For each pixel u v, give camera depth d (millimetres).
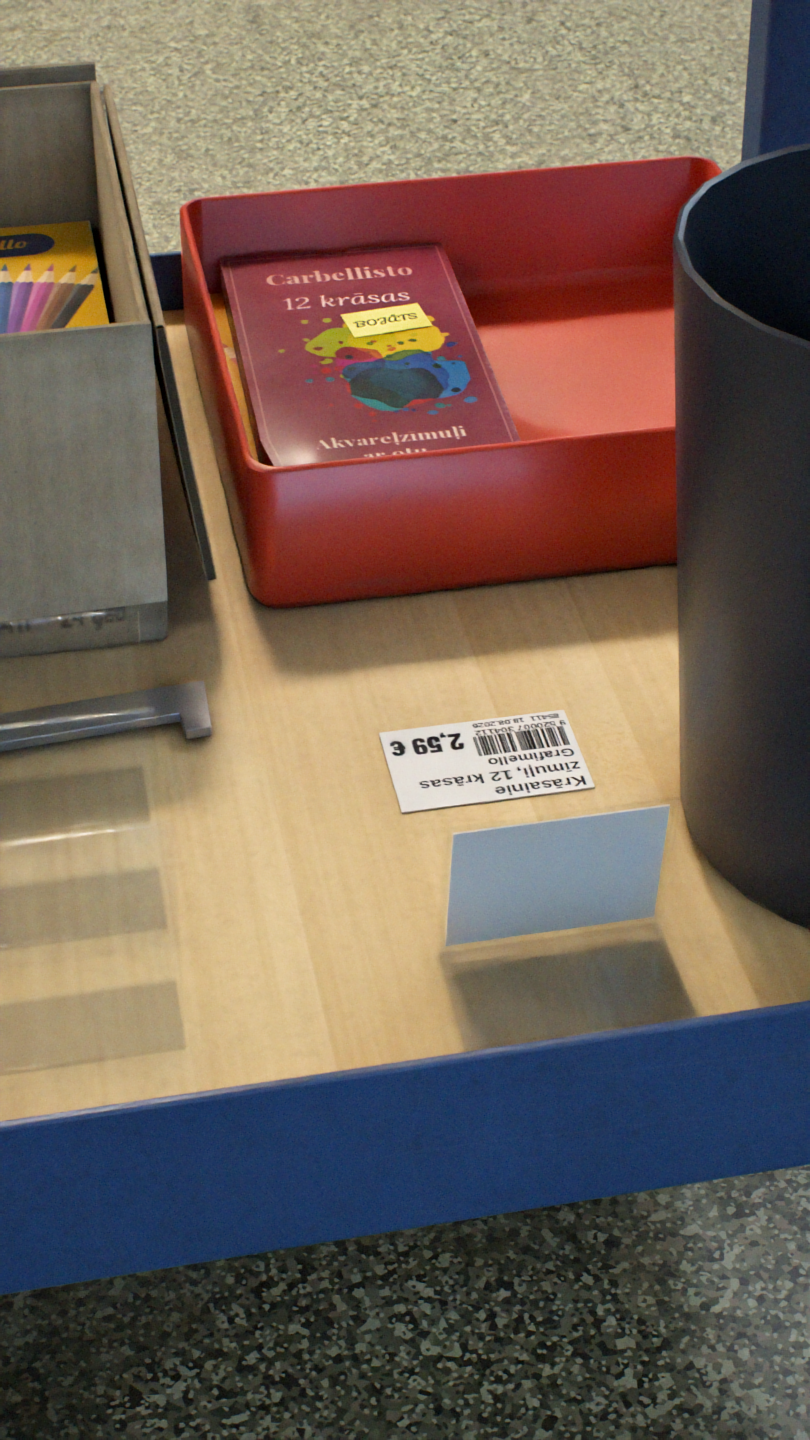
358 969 628
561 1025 611
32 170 870
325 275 897
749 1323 770
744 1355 760
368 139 1552
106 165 805
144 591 728
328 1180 578
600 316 926
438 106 1598
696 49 1683
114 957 631
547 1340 764
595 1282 784
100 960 630
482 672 738
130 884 656
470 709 722
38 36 1702
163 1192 569
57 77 861
